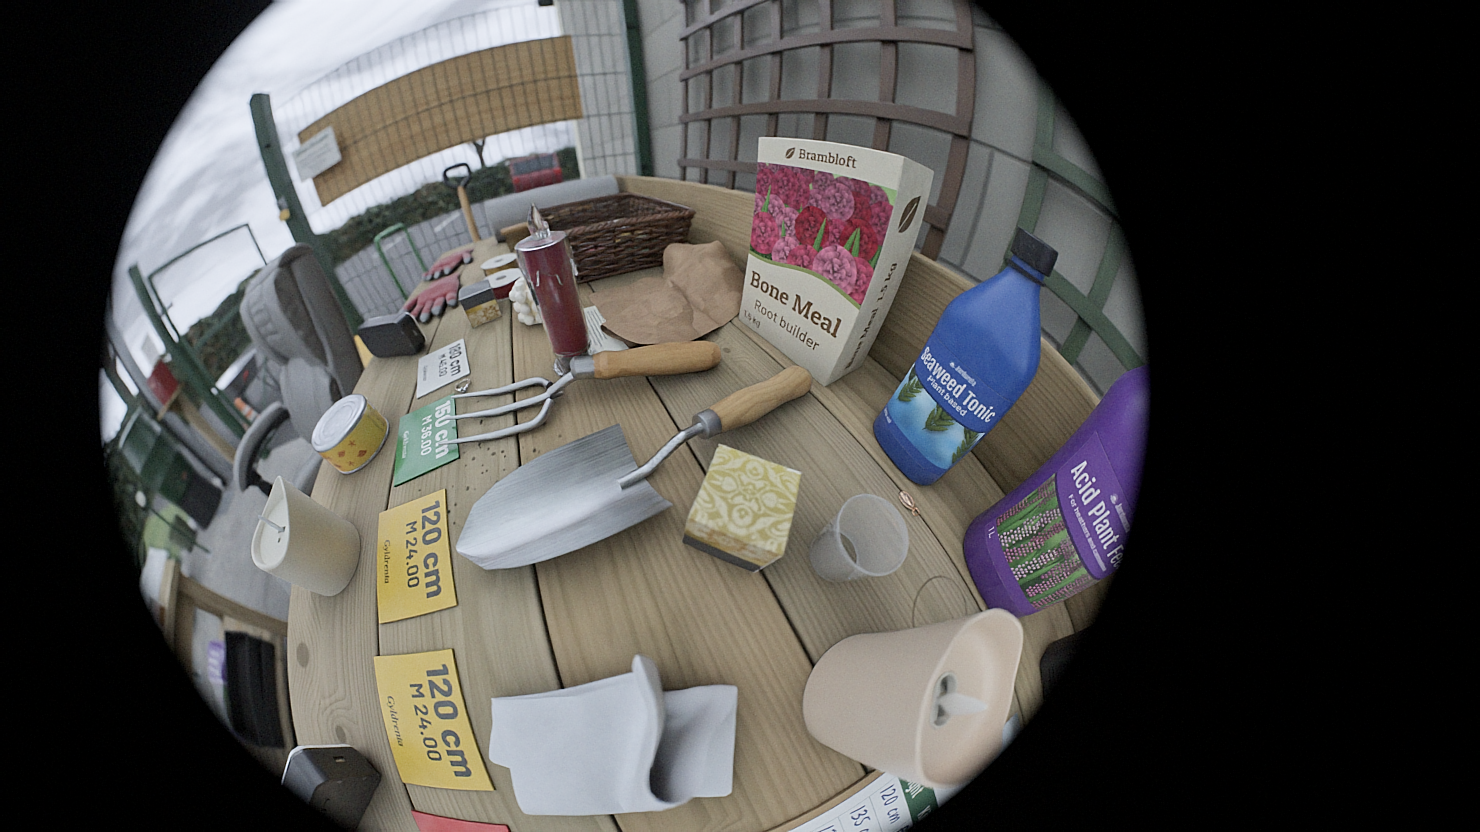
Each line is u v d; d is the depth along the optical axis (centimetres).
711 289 36.3
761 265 27.4
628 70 84.2
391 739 6.8
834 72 29.2
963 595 9.3
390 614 13.7
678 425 24.2
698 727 7.6
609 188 78.6
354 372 52.9
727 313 34.8
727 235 45.3
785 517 12.7
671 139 94.3
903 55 15.0
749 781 6.0
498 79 74.3
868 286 17.2
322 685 8.1
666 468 21.3
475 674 11.6
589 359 24.9
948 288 16.0
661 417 24.9
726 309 35.0
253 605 54.1
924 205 13.5
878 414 21.8
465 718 9.3
